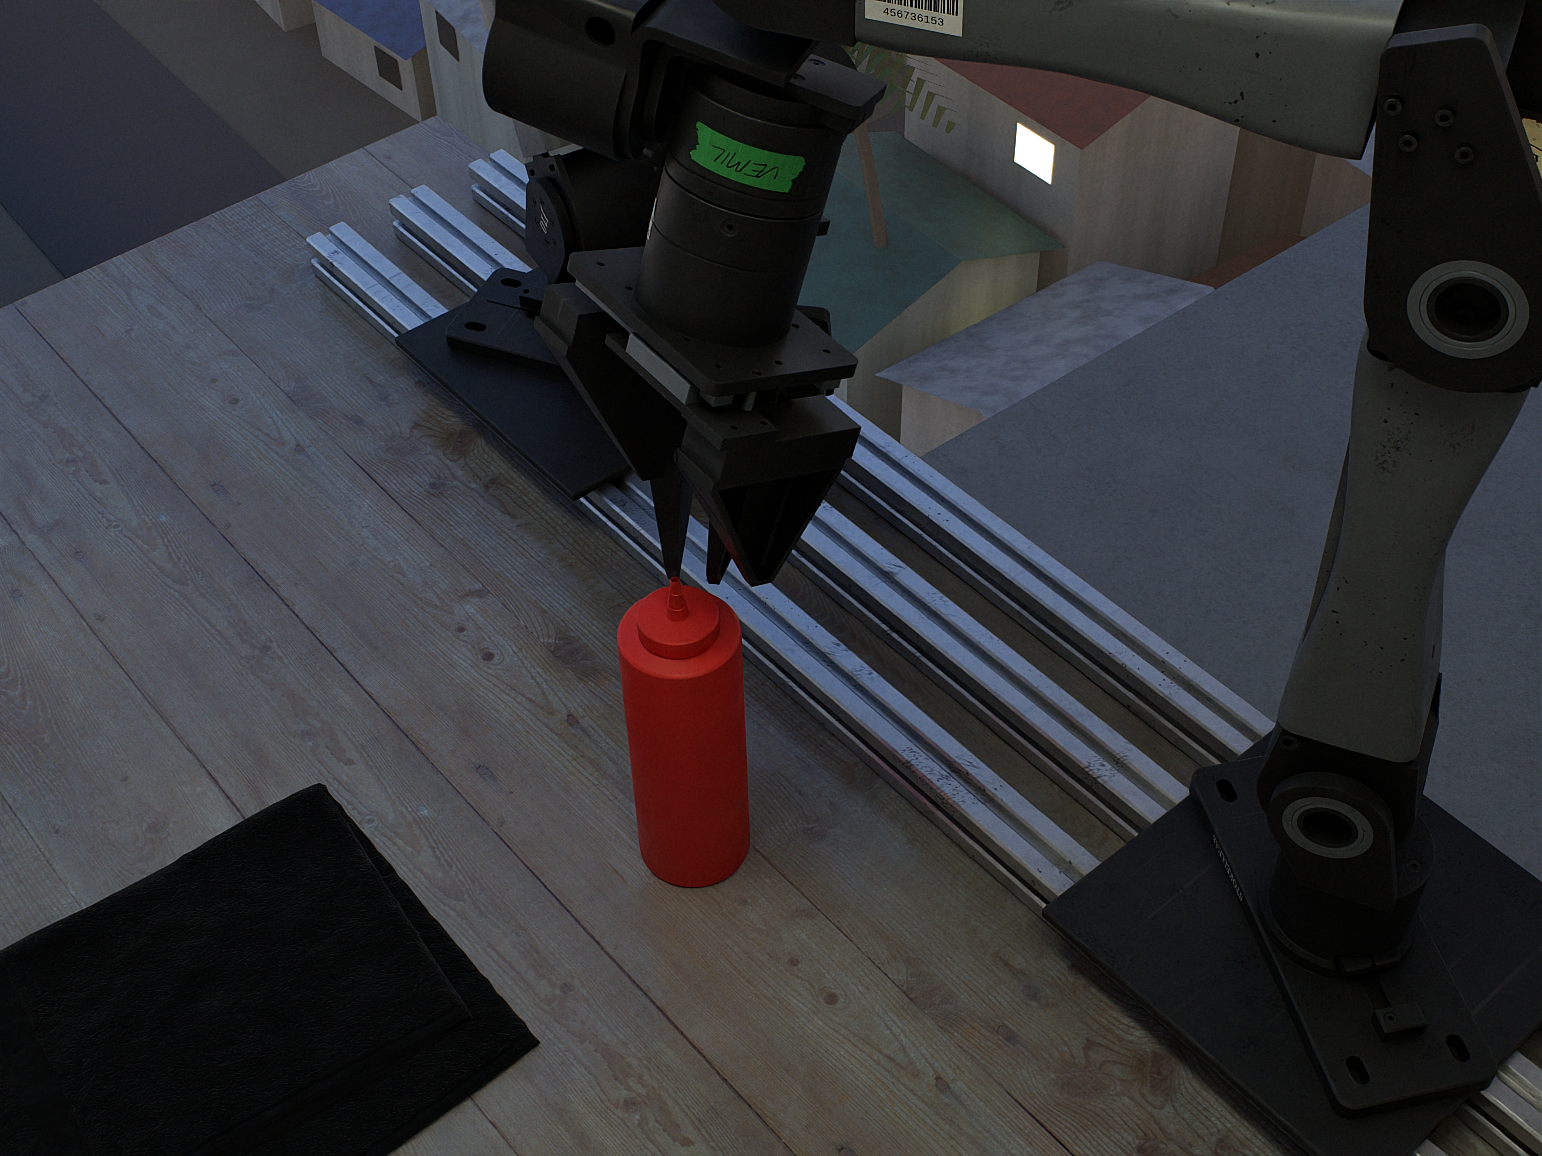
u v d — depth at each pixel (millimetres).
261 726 1032
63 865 970
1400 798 779
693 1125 866
